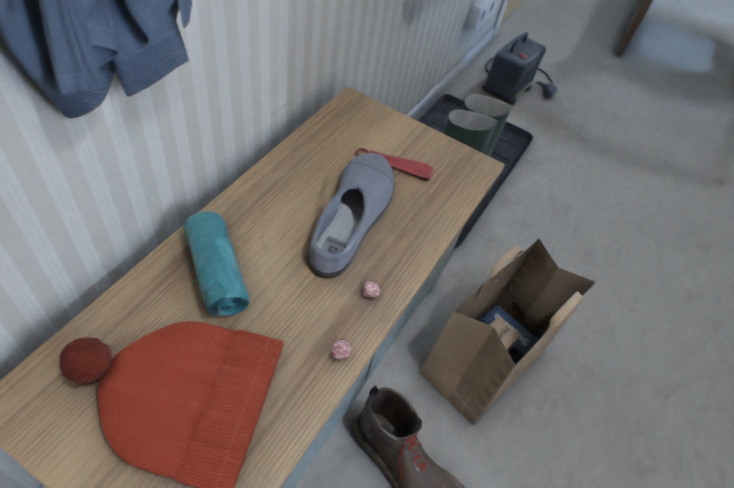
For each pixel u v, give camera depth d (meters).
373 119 1.159
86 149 0.708
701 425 1.311
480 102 1.446
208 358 0.763
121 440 0.684
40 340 0.814
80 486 0.664
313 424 0.746
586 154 1.889
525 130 1.881
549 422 1.270
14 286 0.718
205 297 0.793
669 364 1.406
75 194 0.730
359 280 0.901
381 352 1.111
